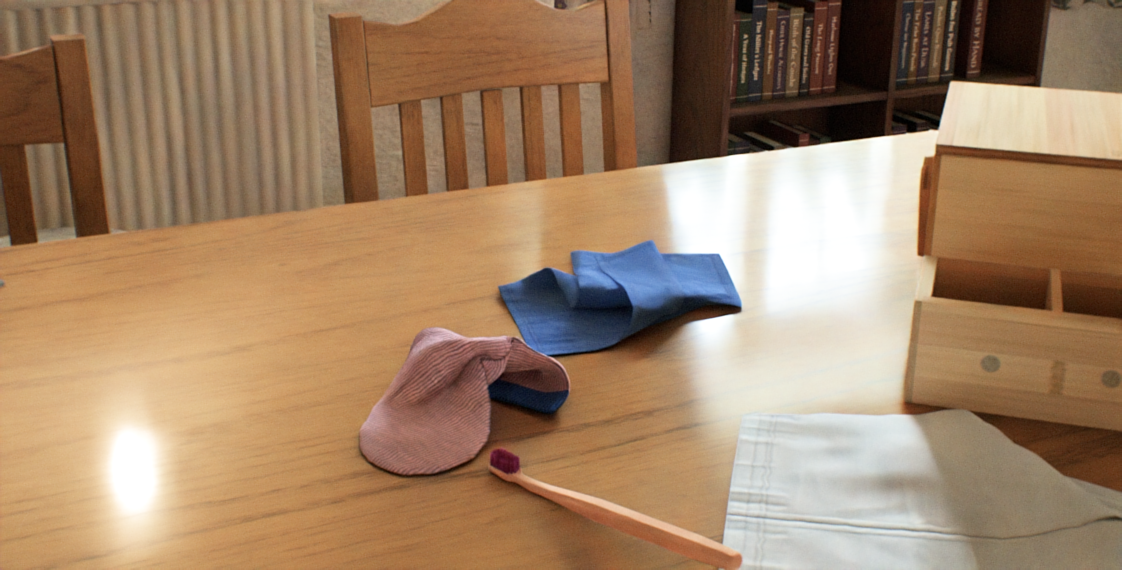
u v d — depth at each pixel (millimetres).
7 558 665
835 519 704
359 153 1502
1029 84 3377
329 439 784
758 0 2991
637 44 3108
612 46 1629
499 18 1557
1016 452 747
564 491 715
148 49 2542
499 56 1565
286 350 899
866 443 782
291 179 2744
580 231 1132
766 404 833
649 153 3211
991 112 944
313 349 902
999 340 809
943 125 909
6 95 1324
